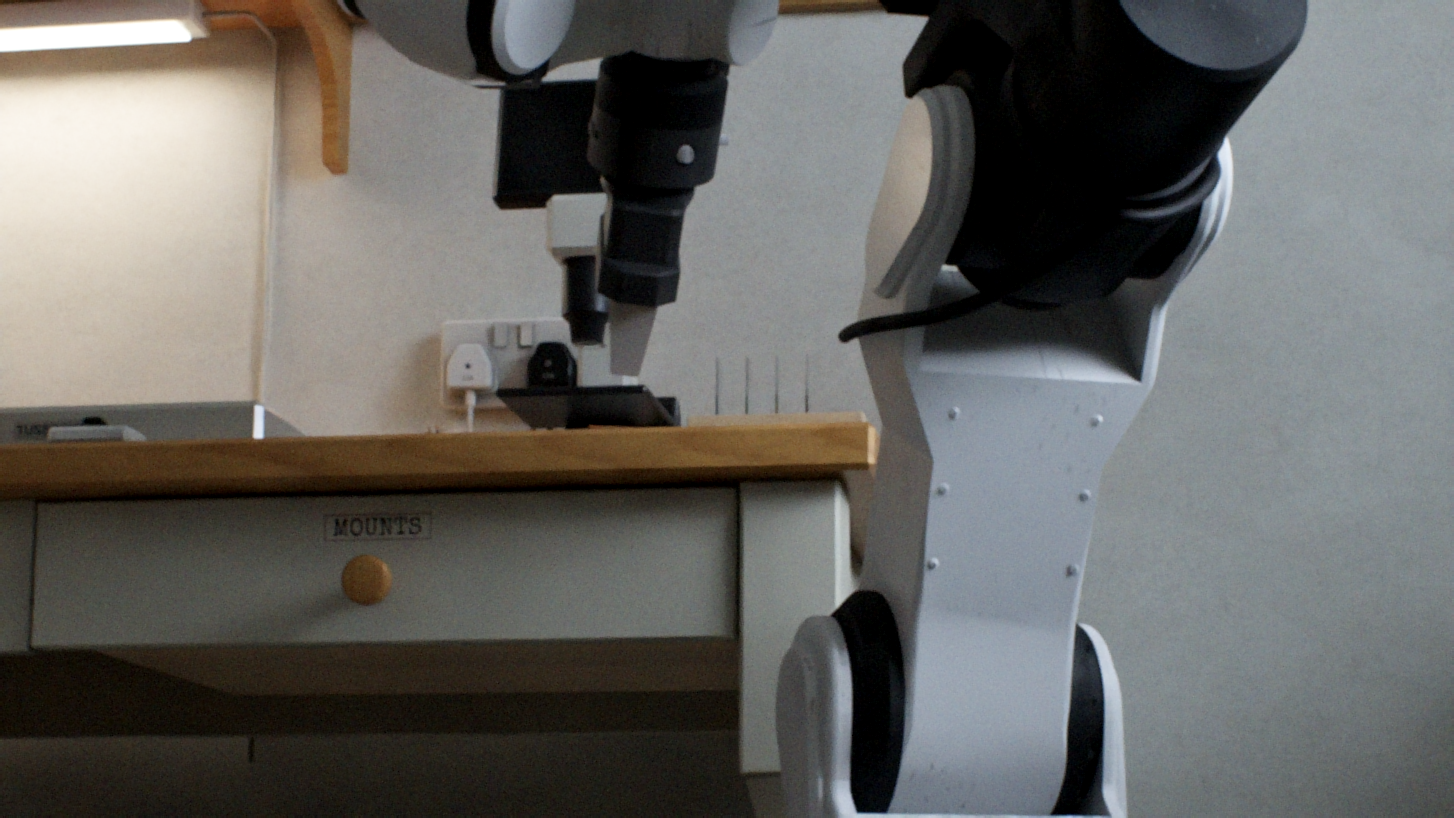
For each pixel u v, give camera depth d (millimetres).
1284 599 2558
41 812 2683
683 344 2684
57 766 2690
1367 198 2619
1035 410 1582
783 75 2722
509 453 1856
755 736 1823
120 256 2782
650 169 1835
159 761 2677
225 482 1882
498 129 2269
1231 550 2574
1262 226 2628
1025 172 1461
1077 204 1455
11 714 2639
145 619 1905
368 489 1901
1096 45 1360
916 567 1598
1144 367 1589
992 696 1617
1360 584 2551
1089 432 1593
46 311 2782
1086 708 1634
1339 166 2628
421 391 2711
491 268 2726
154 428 1952
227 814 2657
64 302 2781
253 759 2657
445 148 2756
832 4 2711
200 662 2090
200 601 1902
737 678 2194
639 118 1822
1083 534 1611
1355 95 2639
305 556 1898
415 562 1887
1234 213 2634
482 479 1861
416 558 1887
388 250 2744
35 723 2633
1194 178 1460
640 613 1858
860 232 2681
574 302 2194
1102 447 1598
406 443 1867
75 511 1927
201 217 2778
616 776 2613
